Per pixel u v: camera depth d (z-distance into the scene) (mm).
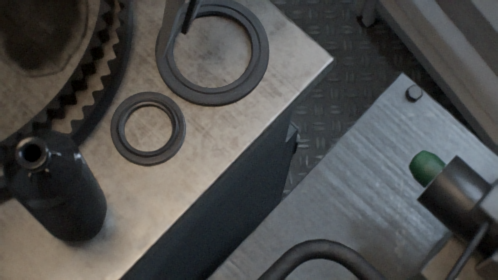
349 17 1664
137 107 715
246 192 916
